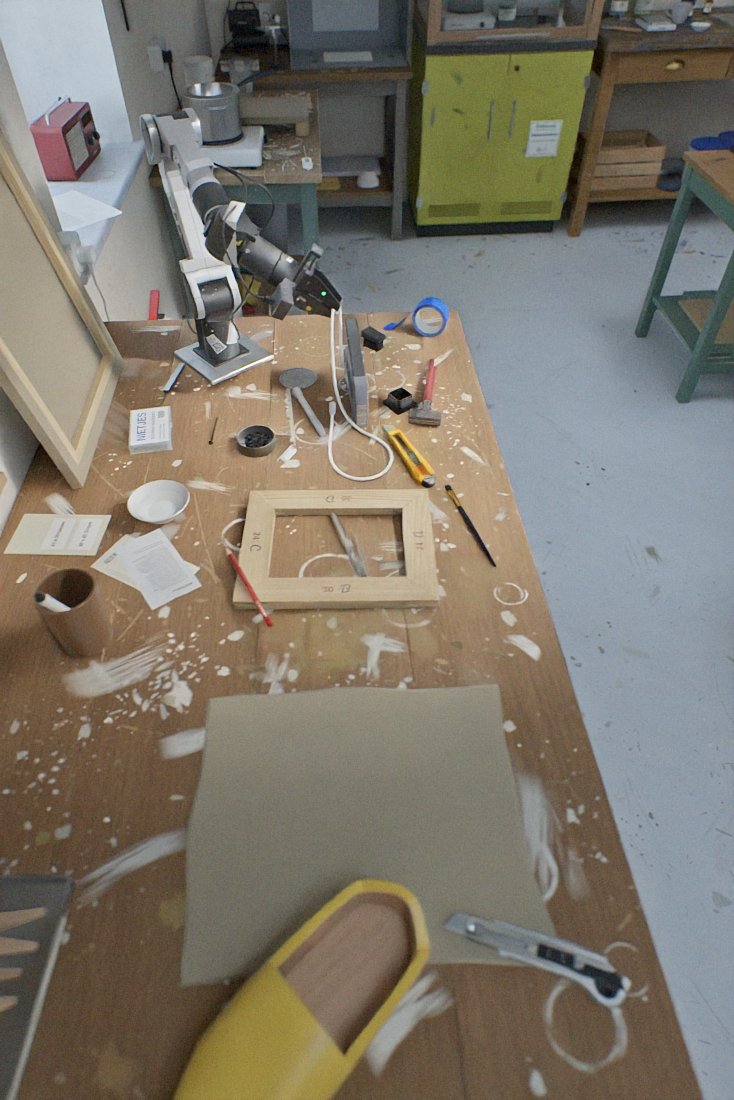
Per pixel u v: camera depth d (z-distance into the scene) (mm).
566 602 2138
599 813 805
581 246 3866
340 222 4130
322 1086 568
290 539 1113
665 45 3290
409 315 1604
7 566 1079
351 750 859
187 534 1123
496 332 3248
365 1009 657
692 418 2774
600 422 2764
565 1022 669
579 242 3901
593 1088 636
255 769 842
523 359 3087
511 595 1029
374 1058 651
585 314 3352
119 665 951
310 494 1159
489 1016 673
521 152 3626
